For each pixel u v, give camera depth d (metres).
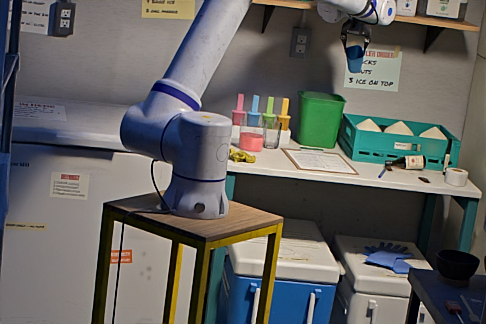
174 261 4.110
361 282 4.607
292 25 4.869
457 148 4.732
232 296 4.560
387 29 4.894
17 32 2.995
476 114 4.853
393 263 4.722
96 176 4.389
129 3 4.803
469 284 3.202
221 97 4.956
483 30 4.834
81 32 4.833
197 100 3.807
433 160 4.828
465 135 4.976
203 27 3.818
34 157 4.352
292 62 4.922
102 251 3.811
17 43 3.006
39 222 4.436
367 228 5.184
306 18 4.862
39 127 4.327
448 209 5.174
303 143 4.862
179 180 3.718
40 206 4.415
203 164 3.678
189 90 3.791
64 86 4.905
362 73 4.951
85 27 4.827
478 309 3.025
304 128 4.838
